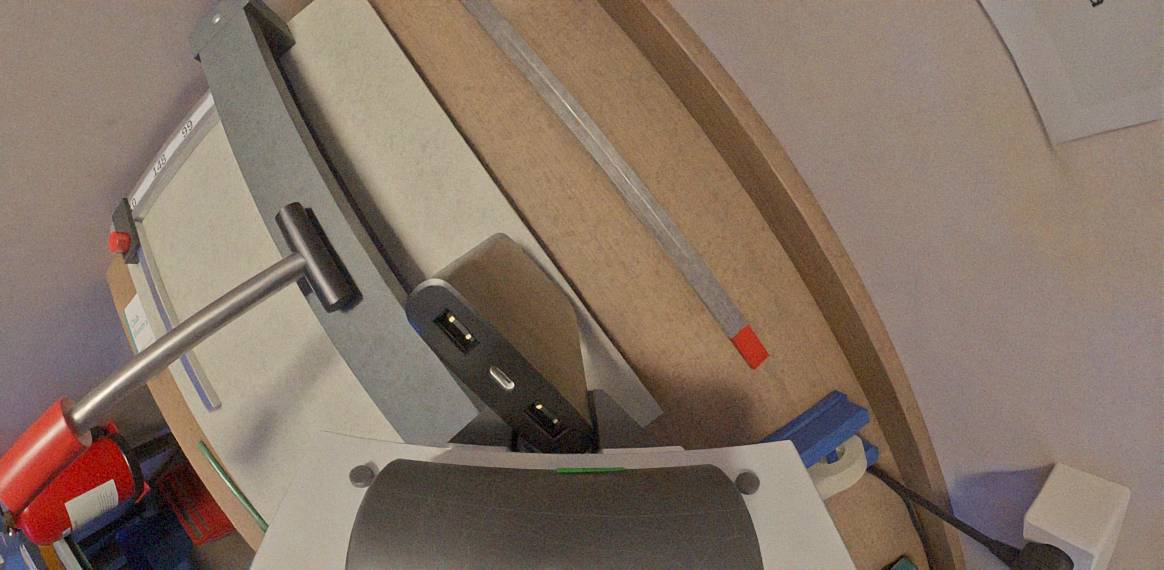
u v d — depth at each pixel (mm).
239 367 270
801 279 345
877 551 352
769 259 343
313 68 278
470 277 136
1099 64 56
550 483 67
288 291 275
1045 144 97
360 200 281
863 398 349
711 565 52
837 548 69
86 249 240
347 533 68
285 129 205
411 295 116
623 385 292
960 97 129
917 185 185
